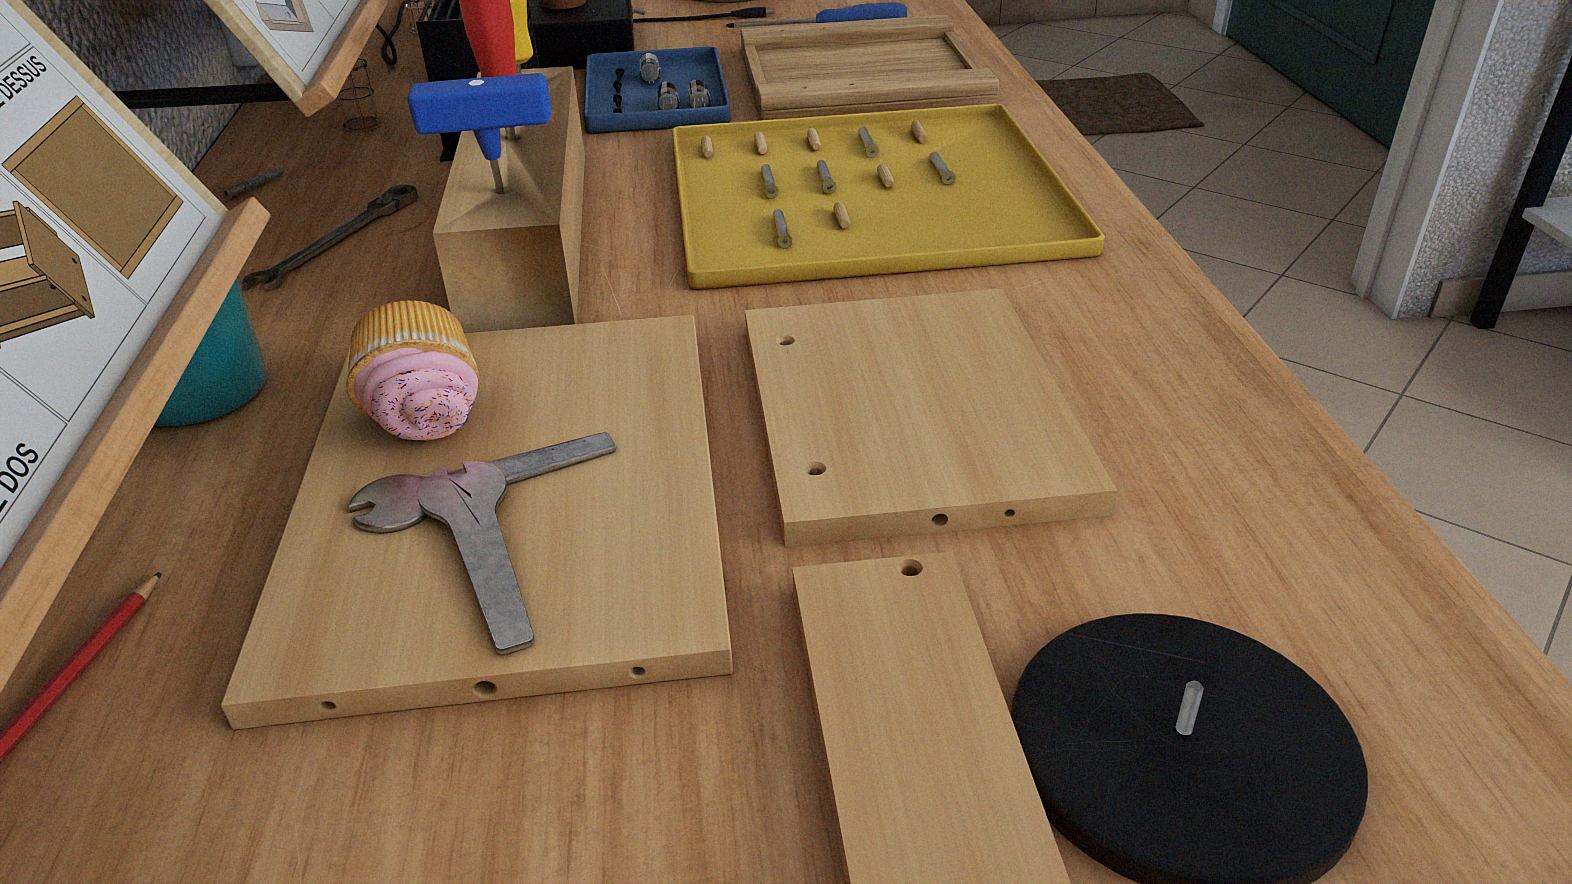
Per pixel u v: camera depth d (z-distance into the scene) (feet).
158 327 1.473
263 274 2.468
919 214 2.640
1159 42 11.565
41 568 1.099
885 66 3.399
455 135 3.031
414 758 1.442
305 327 2.317
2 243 1.318
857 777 1.340
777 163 2.900
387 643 1.535
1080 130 9.718
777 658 1.559
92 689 1.553
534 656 1.508
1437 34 6.469
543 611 1.575
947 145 2.963
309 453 1.970
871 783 1.333
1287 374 2.083
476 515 1.709
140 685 1.555
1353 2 9.519
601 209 2.732
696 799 1.381
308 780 1.421
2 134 1.405
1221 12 11.616
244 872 1.321
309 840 1.352
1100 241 2.441
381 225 2.690
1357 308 7.275
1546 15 6.130
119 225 1.515
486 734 1.469
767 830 1.343
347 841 1.349
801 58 3.479
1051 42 11.677
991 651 1.559
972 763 1.352
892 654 1.493
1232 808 1.309
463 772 1.423
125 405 1.303
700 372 2.143
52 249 1.384
